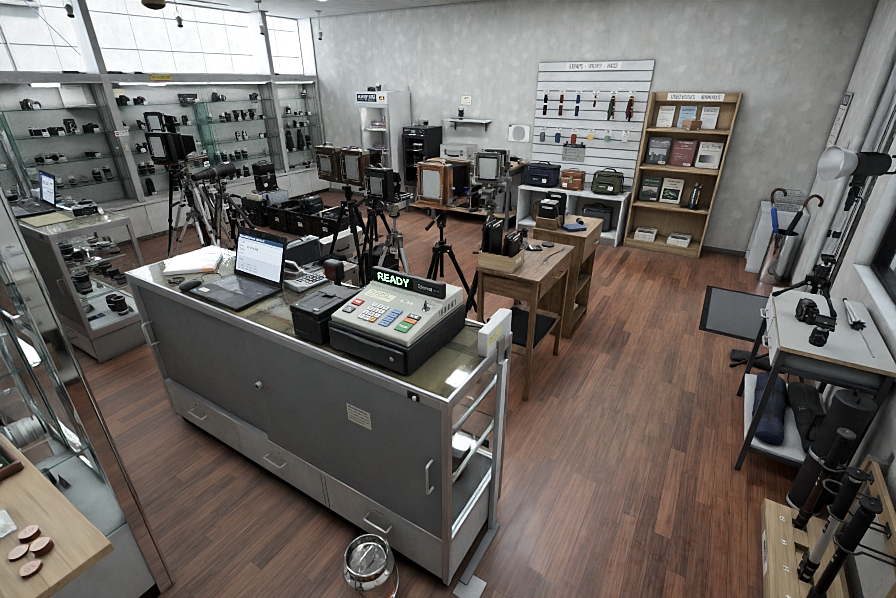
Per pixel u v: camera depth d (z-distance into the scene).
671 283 4.163
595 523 1.916
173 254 4.902
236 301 1.777
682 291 4.006
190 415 2.349
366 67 6.366
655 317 3.570
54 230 2.685
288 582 1.695
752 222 4.615
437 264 3.247
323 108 7.067
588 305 3.764
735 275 4.328
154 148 4.036
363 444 1.562
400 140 6.158
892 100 3.020
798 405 2.259
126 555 1.505
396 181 3.120
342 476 1.728
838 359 1.775
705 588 1.670
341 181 3.500
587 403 2.625
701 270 4.444
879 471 1.616
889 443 1.680
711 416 2.521
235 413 2.088
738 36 4.129
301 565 1.754
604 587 1.674
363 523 1.784
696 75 4.403
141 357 3.077
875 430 1.812
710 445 2.321
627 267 4.521
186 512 1.971
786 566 1.684
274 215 5.580
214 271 2.107
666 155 4.738
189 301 1.851
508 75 5.361
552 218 3.034
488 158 2.717
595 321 3.514
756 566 1.744
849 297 2.499
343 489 1.765
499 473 1.776
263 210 5.727
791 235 4.055
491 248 2.394
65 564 0.647
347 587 1.510
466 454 1.740
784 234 3.957
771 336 2.074
